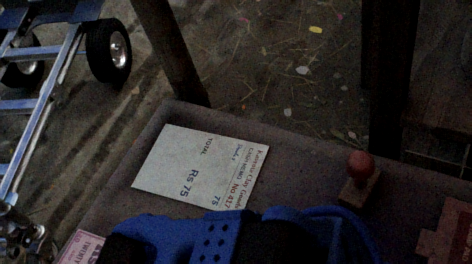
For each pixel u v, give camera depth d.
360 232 0.250
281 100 1.700
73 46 1.728
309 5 1.965
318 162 0.551
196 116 0.631
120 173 0.601
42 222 1.603
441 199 0.495
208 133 0.607
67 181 1.685
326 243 0.238
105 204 0.578
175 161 0.592
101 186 1.644
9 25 1.834
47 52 1.703
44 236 1.408
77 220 1.579
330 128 1.582
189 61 0.644
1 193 1.355
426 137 0.926
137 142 0.626
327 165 0.546
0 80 1.726
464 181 0.502
